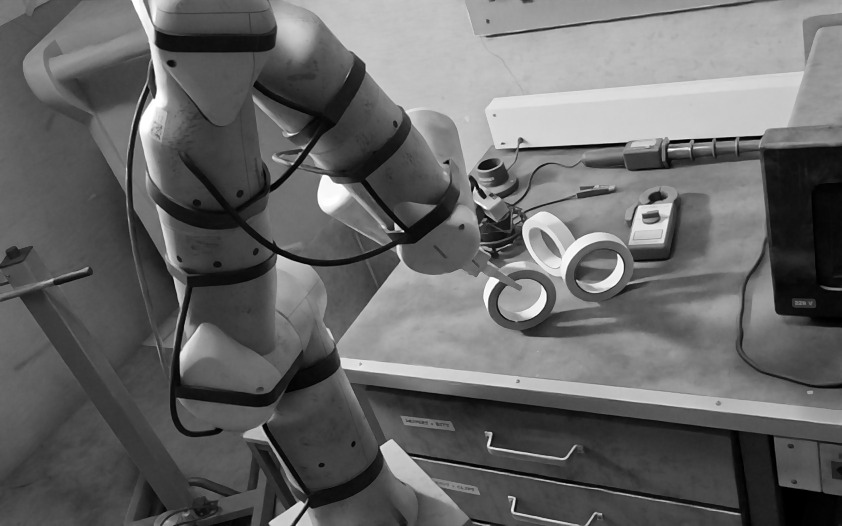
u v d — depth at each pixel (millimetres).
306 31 793
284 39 786
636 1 1556
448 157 1019
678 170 1579
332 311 2086
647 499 1262
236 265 816
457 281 1495
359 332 1457
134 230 922
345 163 876
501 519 1473
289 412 1009
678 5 1526
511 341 1312
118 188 3364
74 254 3204
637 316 1271
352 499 1088
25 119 3016
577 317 1312
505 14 1689
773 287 1133
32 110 3038
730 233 1371
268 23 685
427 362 1332
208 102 703
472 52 1795
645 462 1213
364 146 864
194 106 713
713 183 1507
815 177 1011
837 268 1097
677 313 1250
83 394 3257
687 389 1119
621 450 1220
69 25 2502
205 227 779
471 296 1444
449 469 1449
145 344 3473
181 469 2745
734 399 1080
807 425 1023
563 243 1348
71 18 2584
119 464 2865
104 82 2487
